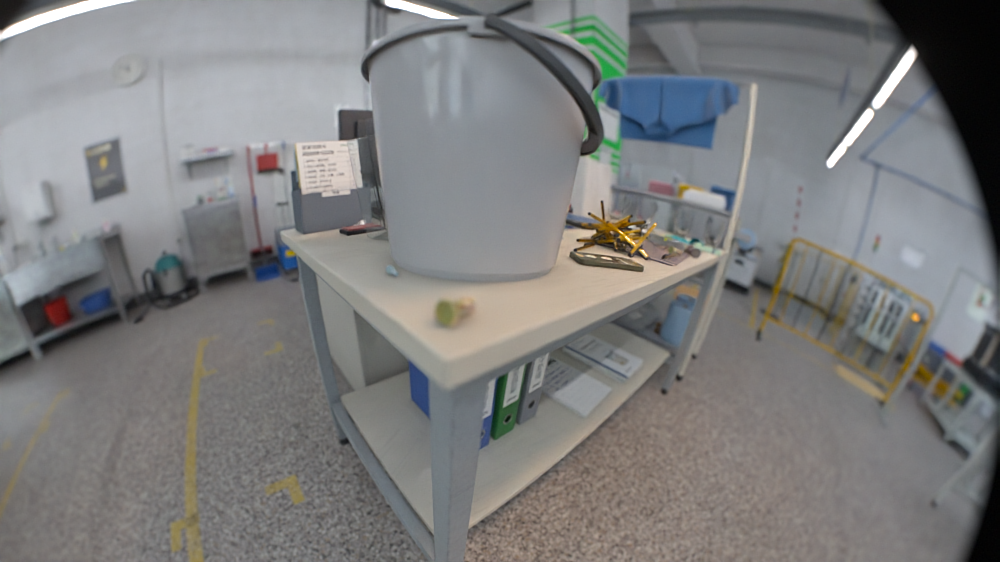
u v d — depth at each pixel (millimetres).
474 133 218
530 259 302
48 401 995
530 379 791
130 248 2087
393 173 274
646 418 1203
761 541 625
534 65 182
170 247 2391
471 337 206
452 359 185
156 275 2155
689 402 1287
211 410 1161
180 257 2511
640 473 954
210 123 2066
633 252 484
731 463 935
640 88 1032
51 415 911
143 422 1030
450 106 207
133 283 2204
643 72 4118
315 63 2343
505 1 2928
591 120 224
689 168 4374
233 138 2300
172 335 1779
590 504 866
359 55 2544
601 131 235
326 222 619
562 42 167
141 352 1562
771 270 3749
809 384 1386
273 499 840
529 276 322
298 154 541
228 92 2002
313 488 897
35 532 413
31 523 428
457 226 272
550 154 238
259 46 1896
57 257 1274
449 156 234
